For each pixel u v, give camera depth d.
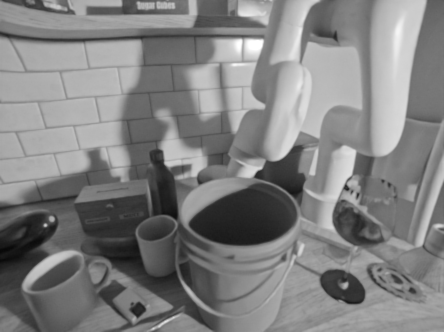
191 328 0.365
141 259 0.503
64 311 0.354
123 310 0.379
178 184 0.804
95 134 0.700
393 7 0.301
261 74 0.404
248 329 0.336
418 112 0.854
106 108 0.682
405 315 0.381
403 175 0.860
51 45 0.587
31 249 0.493
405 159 0.852
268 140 0.392
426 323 0.378
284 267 0.311
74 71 0.623
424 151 0.788
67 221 0.629
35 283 0.367
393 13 0.303
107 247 0.487
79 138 0.690
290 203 0.349
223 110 0.787
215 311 0.303
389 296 0.404
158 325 0.363
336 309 0.383
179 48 0.678
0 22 0.440
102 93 0.664
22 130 0.639
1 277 0.477
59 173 0.711
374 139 0.385
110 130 0.708
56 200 0.729
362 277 0.438
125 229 0.596
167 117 0.744
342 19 0.347
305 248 0.517
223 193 0.415
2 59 0.576
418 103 0.850
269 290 0.308
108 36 0.589
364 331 0.355
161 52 0.669
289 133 0.394
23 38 0.571
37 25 0.435
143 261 0.455
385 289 0.415
